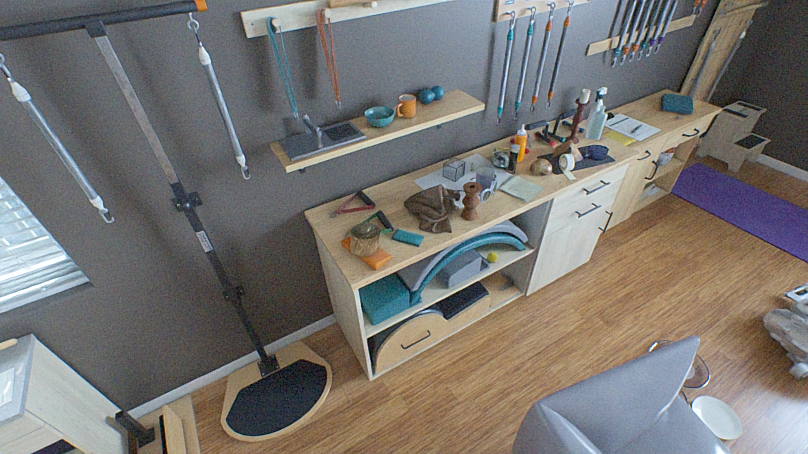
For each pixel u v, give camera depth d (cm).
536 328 226.4
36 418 128.6
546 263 225.3
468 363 211.5
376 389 202.5
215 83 119.9
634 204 274.5
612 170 196.5
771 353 209.8
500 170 194.2
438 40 163.1
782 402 190.6
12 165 113.9
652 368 131.6
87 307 150.3
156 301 164.4
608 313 232.3
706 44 267.4
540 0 176.2
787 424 183.0
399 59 158.8
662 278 250.8
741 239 274.4
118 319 160.0
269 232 174.1
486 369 208.6
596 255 267.8
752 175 330.4
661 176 302.2
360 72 153.3
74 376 159.6
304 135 151.4
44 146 115.3
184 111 129.1
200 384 204.6
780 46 306.5
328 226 167.0
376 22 145.3
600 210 222.2
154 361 182.0
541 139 215.5
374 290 180.6
